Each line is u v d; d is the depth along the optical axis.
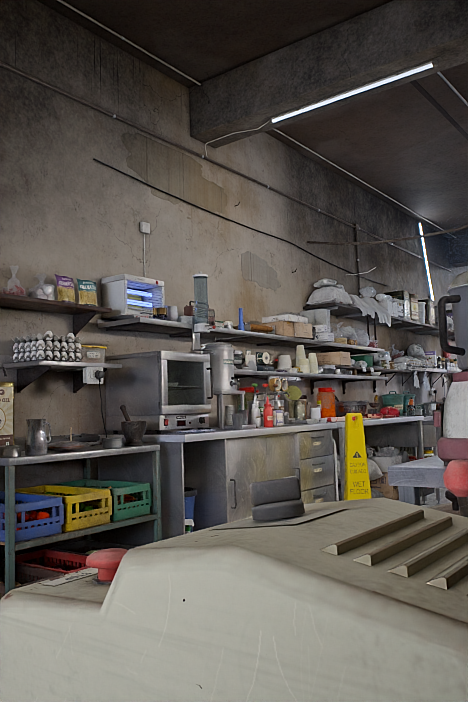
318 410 5.192
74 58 3.948
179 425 3.709
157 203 4.450
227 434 3.716
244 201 5.310
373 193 7.387
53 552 3.378
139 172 4.327
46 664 0.387
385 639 0.259
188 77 4.639
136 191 4.292
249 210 5.359
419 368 7.364
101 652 0.358
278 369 5.076
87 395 3.817
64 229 3.779
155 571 0.337
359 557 0.311
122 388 3.773
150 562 0.342
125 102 4.276
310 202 6.219
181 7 3.858
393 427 6.435
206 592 0.316
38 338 3.245
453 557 0.334
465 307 1.326
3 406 3.065
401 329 7.624
